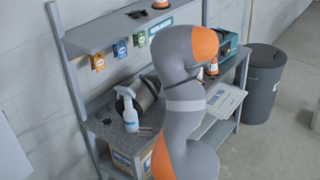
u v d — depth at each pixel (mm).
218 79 1716
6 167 1110
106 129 1400
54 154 1434
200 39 833
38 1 1069
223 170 2215
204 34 838
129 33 1174
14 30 1033
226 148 2408
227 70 1795
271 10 3462
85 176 1706
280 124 2607
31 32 1096
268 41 3819
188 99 859
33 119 1253
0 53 1020
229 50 1855
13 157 1124
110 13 1372
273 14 3589
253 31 3174
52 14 1094
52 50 1209
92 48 1056
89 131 1521
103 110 1527
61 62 1271
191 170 870
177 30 849
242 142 2453
